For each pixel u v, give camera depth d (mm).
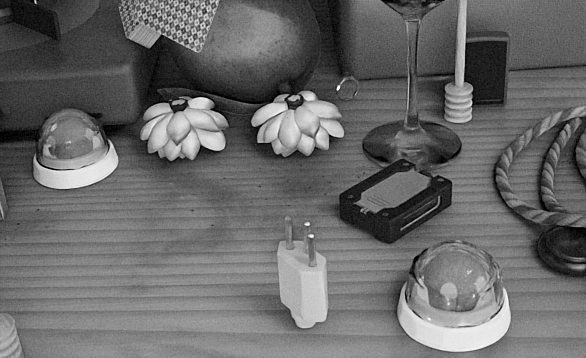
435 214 566
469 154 630
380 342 472
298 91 691
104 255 554
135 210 595
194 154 629
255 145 659
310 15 670
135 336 488
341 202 563
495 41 660
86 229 579
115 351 478
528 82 720
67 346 484
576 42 724
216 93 676
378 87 728
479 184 596
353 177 613
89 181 624
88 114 662
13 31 712
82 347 483
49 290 527
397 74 735
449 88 661
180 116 631
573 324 474
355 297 505
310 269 457
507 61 668
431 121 674
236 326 490
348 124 678
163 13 646
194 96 677
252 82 658
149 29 666
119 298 517
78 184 622
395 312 492
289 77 663
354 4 704
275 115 638
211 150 657
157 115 647
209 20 621
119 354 476
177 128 624
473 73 673
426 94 712
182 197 605
